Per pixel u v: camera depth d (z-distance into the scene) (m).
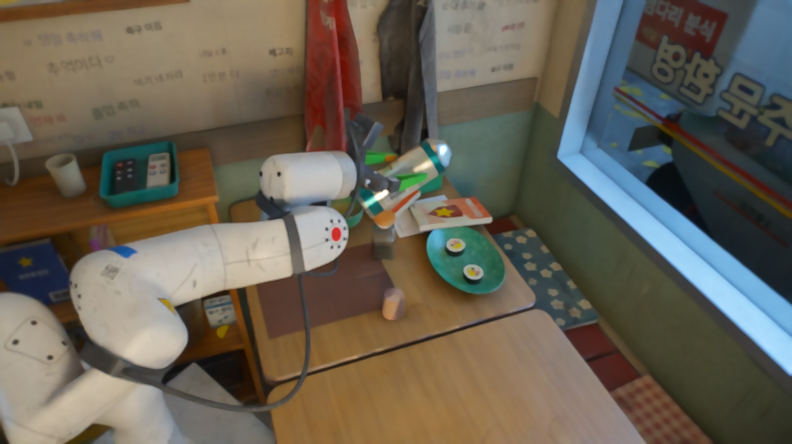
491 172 1.725
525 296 1.175
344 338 1.081
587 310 1.487
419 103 1.348
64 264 1.212
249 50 1.206
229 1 1.125
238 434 1.046
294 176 0.709
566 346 1.072
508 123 1.618
